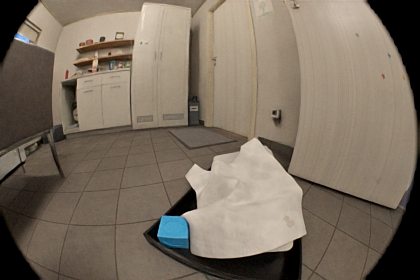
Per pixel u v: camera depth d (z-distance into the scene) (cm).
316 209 27.5
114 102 133.6
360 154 21.3
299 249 13.6
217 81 157.7
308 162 43.4
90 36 104.1
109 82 122.3
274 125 84.3
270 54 72.1
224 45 128.7
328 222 19.8
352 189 23.3
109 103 130.6
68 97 108.6
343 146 28.7
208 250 17.9
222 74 145.1
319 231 18.6
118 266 12.9
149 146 95.9
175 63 148.6
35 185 19.4
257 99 95.5
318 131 38.1
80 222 20.1
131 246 20.0
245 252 14.4
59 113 118.0
